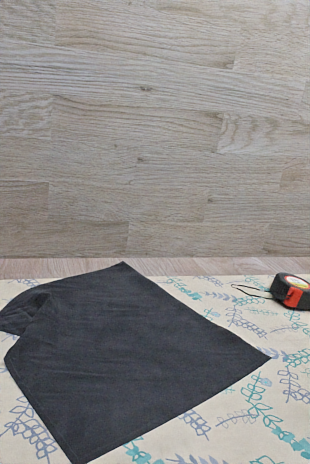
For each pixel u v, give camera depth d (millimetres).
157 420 468
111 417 464
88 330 612
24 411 459
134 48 712
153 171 811
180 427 463
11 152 728
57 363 537
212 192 864
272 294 765
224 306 729
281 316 720
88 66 704
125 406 482
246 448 448
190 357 581
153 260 877
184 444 442
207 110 790
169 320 664
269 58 781
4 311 633
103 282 756
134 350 581
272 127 840
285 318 715
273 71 793
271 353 615
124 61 716
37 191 767
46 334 576
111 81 724
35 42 669
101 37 692
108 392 499
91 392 496
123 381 520
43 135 730
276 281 761
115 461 414
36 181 759
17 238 793
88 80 713
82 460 409
